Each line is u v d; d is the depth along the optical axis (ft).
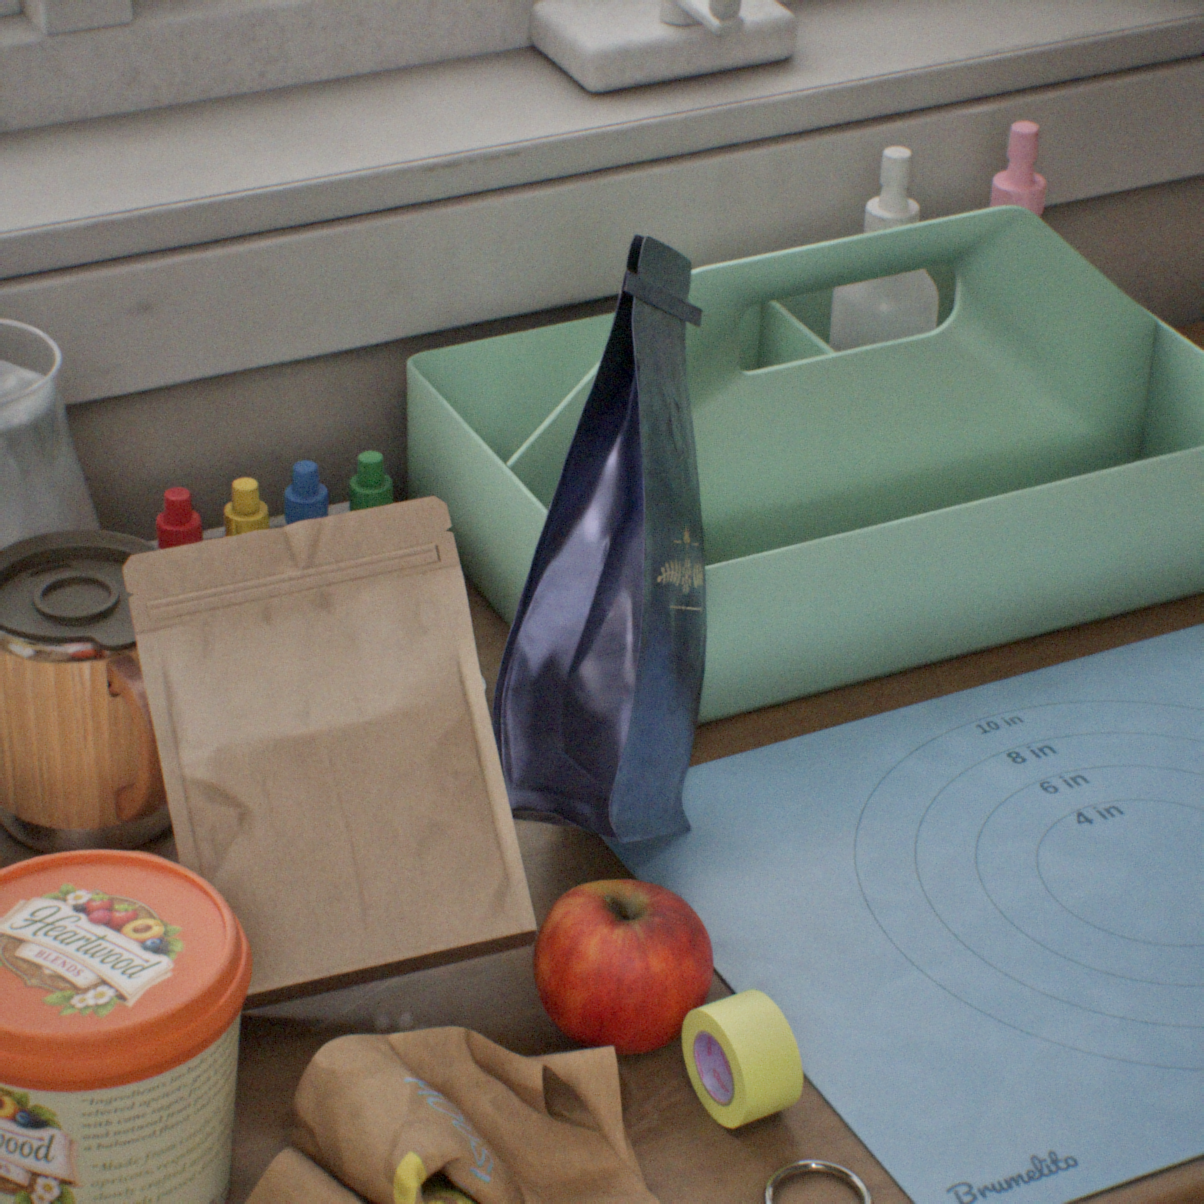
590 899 4.025
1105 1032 4.136
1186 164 5.689
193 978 3.613
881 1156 3.926
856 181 5.376
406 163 5.005
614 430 4.246
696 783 4.578
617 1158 3.867
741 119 5.241
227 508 4.848
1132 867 4.436
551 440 4.796
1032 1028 4.138
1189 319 5.938
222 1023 3.602
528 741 4.224
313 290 5.002
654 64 5.251
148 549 4.394
